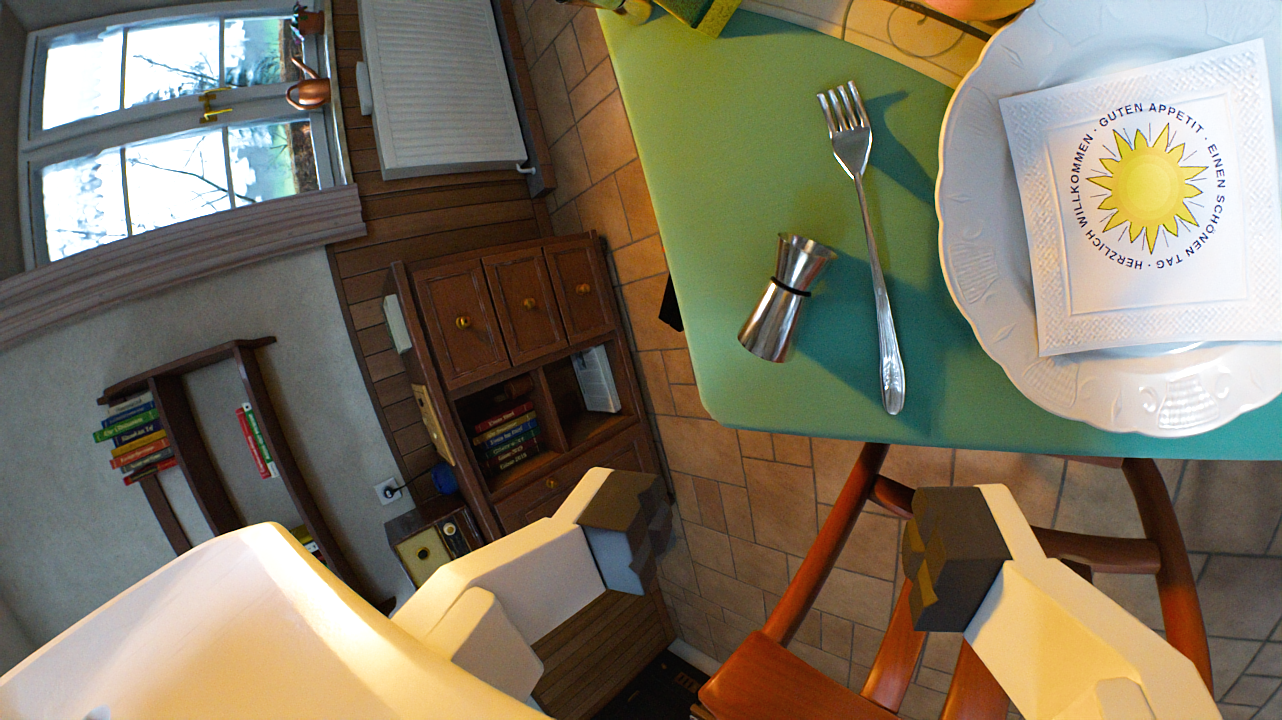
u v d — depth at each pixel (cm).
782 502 123.0
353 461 112.3
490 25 130.2
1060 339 12.0
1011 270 13.3
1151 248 8.1
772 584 139.0
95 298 50.8
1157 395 8.7
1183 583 11.5
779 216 22.8
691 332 31.8
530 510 116.5
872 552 100.9
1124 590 44.5
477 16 125.8
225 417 84.0
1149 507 18.2
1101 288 10.3
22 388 36.4
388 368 121.9
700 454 146.3
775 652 24.7
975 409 17.2
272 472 81.5
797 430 27.1
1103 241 9.8
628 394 148.6
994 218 13.1
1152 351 9.1
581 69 122.9
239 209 79.9
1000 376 15.7
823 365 24.0
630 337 154.3
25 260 40.2
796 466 114.6
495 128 135.8
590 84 122.6
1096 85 7.7
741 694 22.4
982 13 8.9
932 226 16.4
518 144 142.8
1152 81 5.8
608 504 6.2
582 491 6.6
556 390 167.9
